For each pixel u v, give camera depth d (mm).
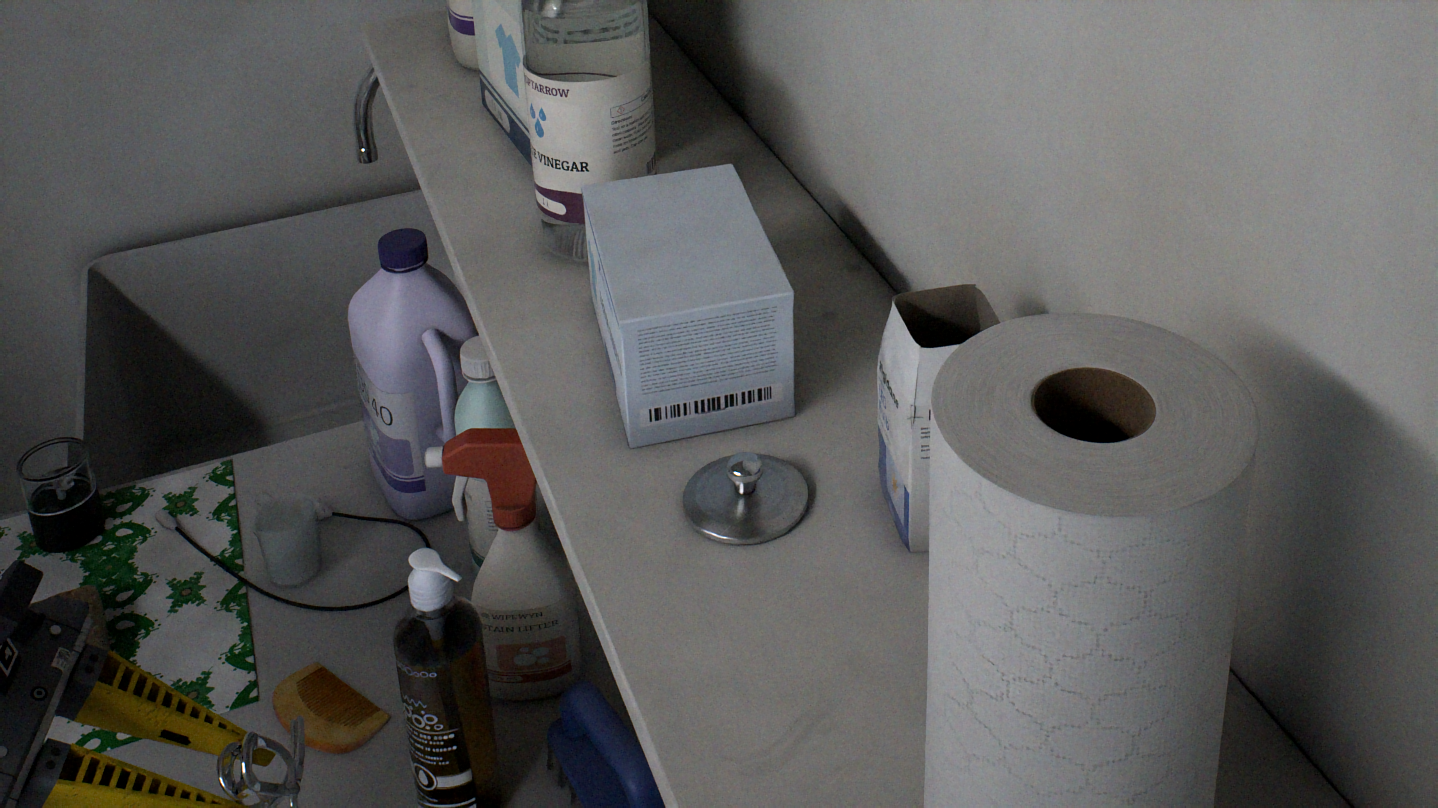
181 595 1342
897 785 635
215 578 1361
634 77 982
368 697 1238
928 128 904
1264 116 607
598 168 987
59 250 1988
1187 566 472
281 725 1212
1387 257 554
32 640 781
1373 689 602
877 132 978
